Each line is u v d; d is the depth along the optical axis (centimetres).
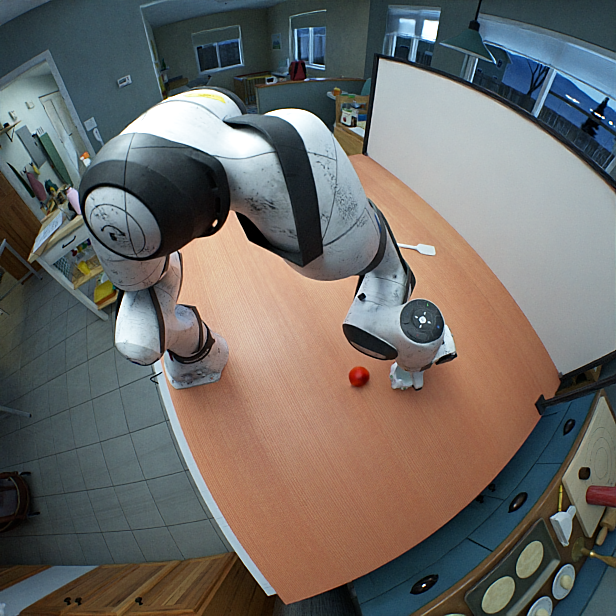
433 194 100.9
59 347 139.3
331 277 25.0
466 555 33.6
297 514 46.7
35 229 152.4
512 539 27.2
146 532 78.3
